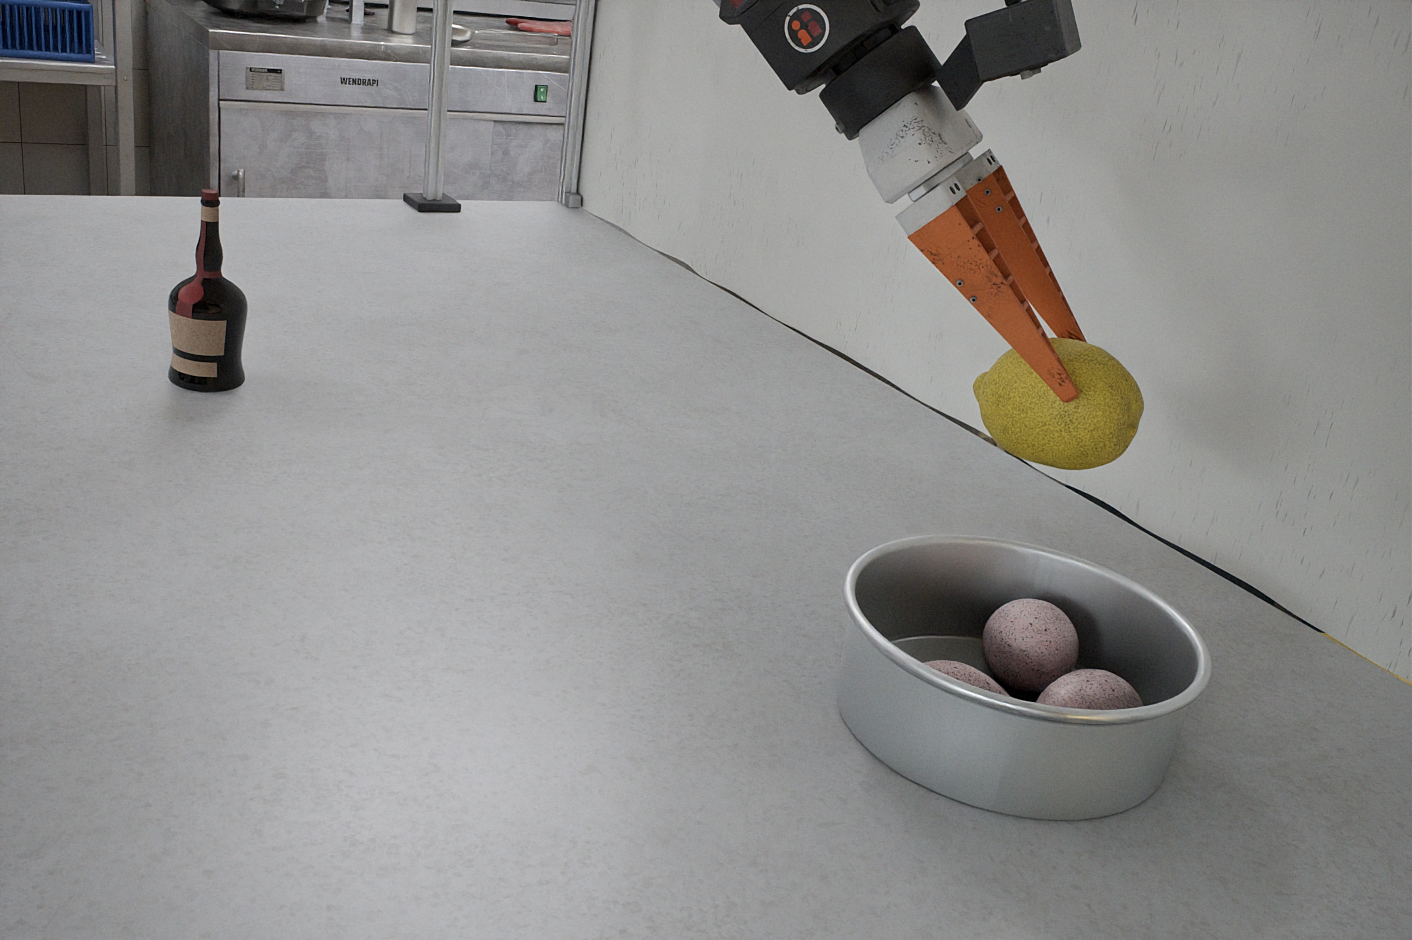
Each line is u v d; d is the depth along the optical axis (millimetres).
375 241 1685
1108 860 747
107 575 876
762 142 1615
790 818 743
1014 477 1253
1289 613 1903
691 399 1324
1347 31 988
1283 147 1039
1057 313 808
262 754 730
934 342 1389
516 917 644
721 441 1234
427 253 1668
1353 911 736
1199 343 1119
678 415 1280
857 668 816
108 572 880
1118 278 1181
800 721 832
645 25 1816
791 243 1576
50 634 806
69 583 861
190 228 1626
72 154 3657
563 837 702
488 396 1257
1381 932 723
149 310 1344
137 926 607
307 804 698
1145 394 1177
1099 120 1185
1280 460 1072
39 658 783
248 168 3168
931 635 948
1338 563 1030
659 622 919
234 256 1547
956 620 950
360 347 1330
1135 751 769
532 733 782
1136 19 1140
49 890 619
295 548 943
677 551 1020
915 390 1420
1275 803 821
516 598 922
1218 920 713
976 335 1343
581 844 699
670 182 1796
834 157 1499
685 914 662
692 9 1713
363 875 656
